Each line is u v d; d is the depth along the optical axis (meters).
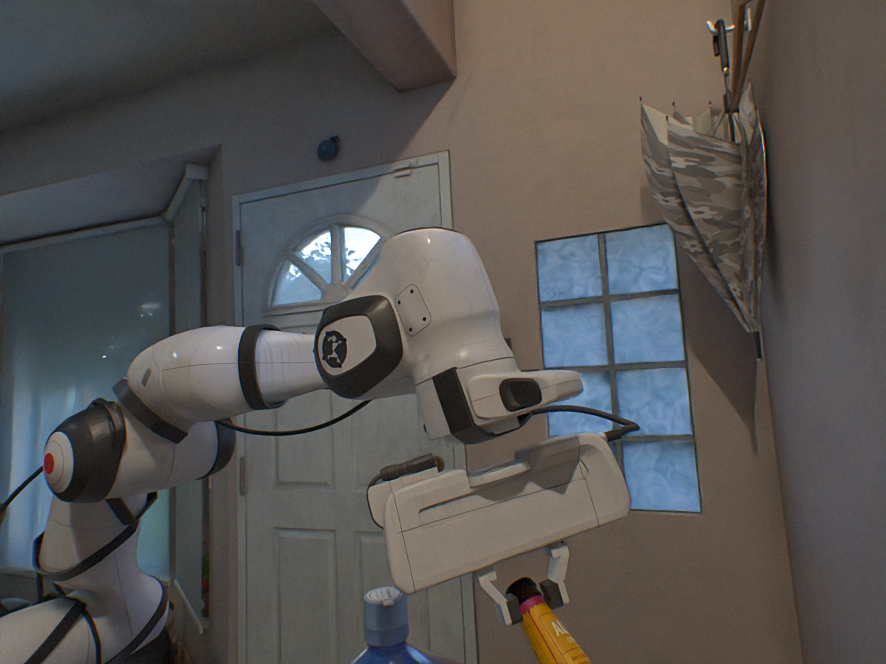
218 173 2.241
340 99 1.994
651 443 1.548
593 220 1.637
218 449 0.750
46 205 2.796
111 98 2.422
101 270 3.154
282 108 2.086
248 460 2.035
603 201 1.630
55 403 3.215
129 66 2.196
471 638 1.685
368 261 1.901
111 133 2.411
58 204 2.789
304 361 0.648
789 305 1.119
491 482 0.426
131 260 3.075
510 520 0.432
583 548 1.587
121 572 0.782
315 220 1.991
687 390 1.525
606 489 0.452
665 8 1.604
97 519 0.735
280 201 2.063
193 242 2.479
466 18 1.832
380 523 0.427
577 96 1.679
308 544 1.921
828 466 0.954
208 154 2.279
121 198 2.740
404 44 1.635
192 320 2.494
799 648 1.390
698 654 1.467
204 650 2.369
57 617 0.768
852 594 0.902
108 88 2.345
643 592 1.523
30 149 2.594
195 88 2.252
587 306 1.636
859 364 0.753
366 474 1.857
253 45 2.092
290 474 1.967
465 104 1.813
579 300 1.649
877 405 0.705
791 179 1.021
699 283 1.521
